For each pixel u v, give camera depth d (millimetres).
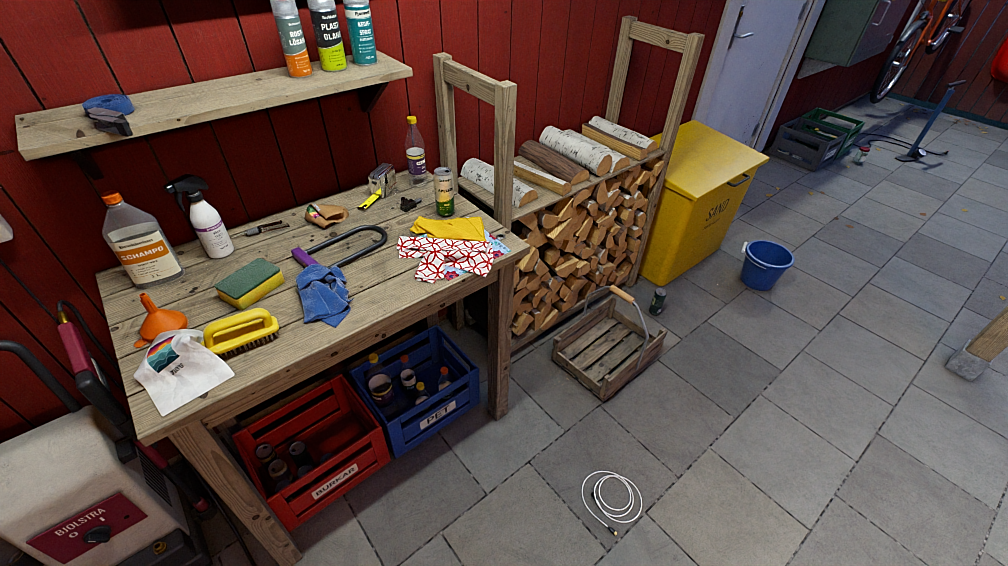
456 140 1747
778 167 3625
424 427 1771
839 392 2051
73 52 979
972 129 4287
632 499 1677
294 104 1314
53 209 1096
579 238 1945
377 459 1691
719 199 2339
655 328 2310
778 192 3341
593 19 1863
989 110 4336
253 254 1278
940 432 1915
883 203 3262
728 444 1849
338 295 1137
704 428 1900
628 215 2086
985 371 2161
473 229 1383
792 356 2198
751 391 2042
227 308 1122
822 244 2877
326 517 1604
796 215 3117
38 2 912
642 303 2441
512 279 1424
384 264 1261
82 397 1370
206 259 1257
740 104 3158
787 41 3107
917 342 2285
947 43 4369
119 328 1066
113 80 1043
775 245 2537
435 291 1187
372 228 1371
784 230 2980
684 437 1867
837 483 1742
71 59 983
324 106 1370
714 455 1813
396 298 1164
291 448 1624
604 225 2001
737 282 2587
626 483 1717
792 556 1552
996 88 4245
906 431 1914
